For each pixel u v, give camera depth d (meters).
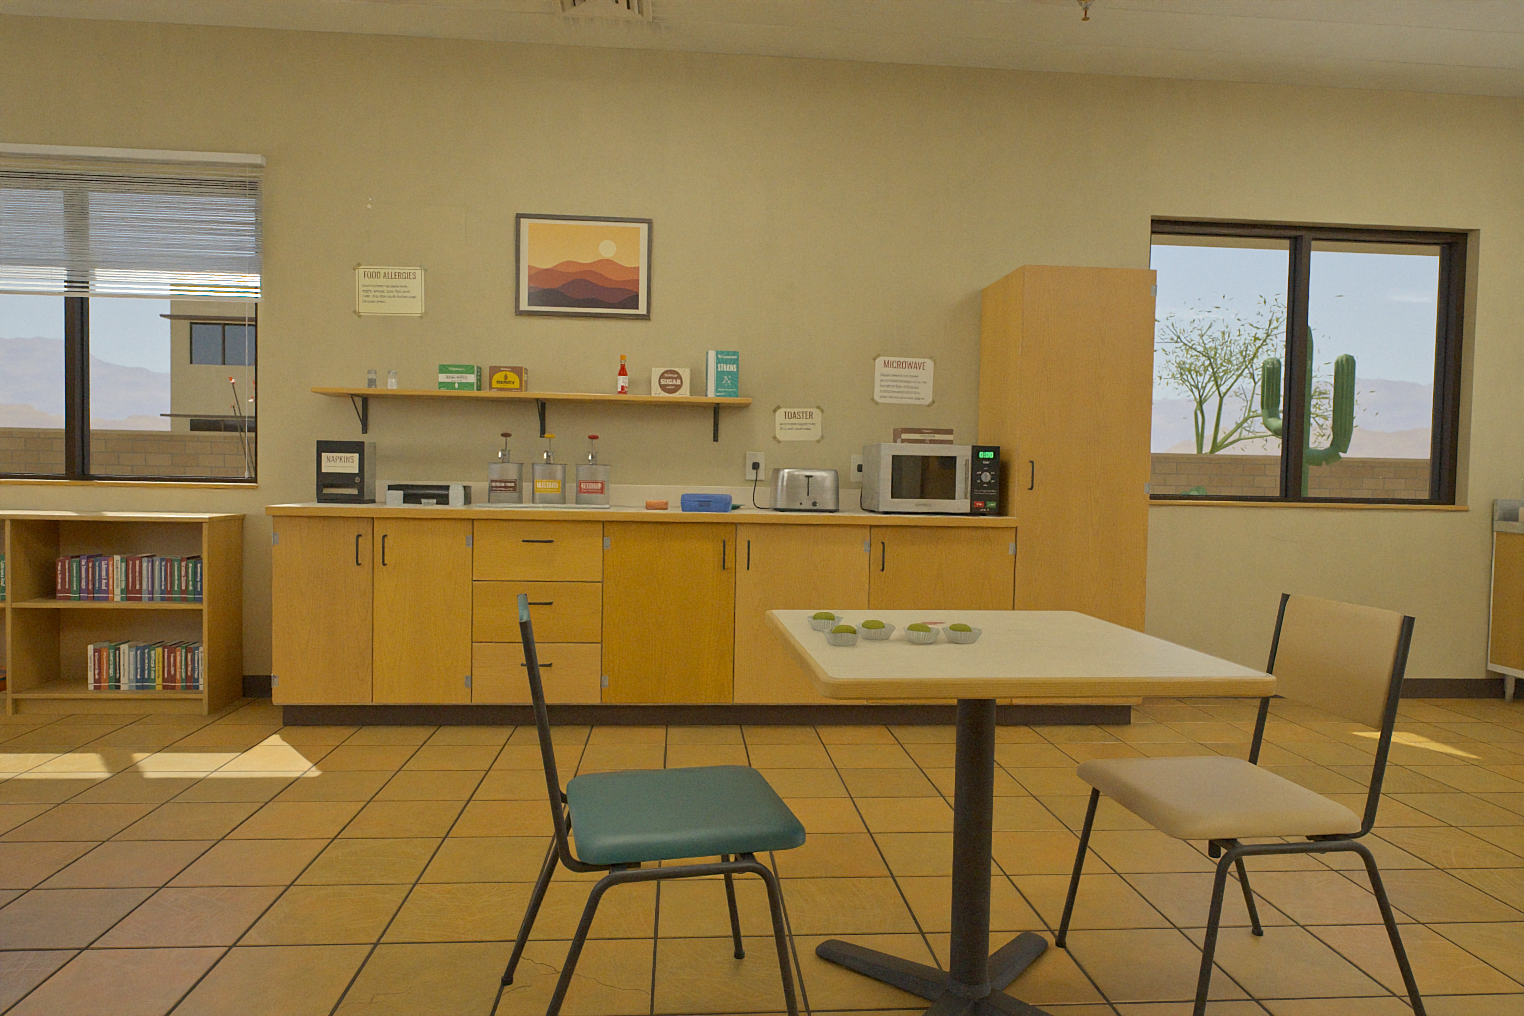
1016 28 4.096
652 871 1.559
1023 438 3.993
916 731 3.980
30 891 2.346
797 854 2.667
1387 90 4.664
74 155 4.145
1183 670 1.588
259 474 4.310
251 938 2.135
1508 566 4.686
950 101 4.495
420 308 4.336
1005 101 4.516
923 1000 1.937
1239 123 4.611
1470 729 4.193
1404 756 3.753
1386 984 2.034
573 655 3.878
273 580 3.773
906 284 4.511
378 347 4.330
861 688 1.466
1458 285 4.810
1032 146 4.534
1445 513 4.771
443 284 4.342
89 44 4.184
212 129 4.238
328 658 3.801
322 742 3.654
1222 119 4.603
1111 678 1.516
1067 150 4.549
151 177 4.296
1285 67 4.429
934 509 4.053
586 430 4.419
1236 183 4.621
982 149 4.516
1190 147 4.596
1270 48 4.237
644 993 1.942
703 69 4.398
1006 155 4.526
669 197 4.408
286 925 2.198
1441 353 4.893
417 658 3.829
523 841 2.721
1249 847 1.712
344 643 3.804
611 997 1.925
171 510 4.286
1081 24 4.049
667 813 1.723
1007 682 1.492
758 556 3.923
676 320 4.432
